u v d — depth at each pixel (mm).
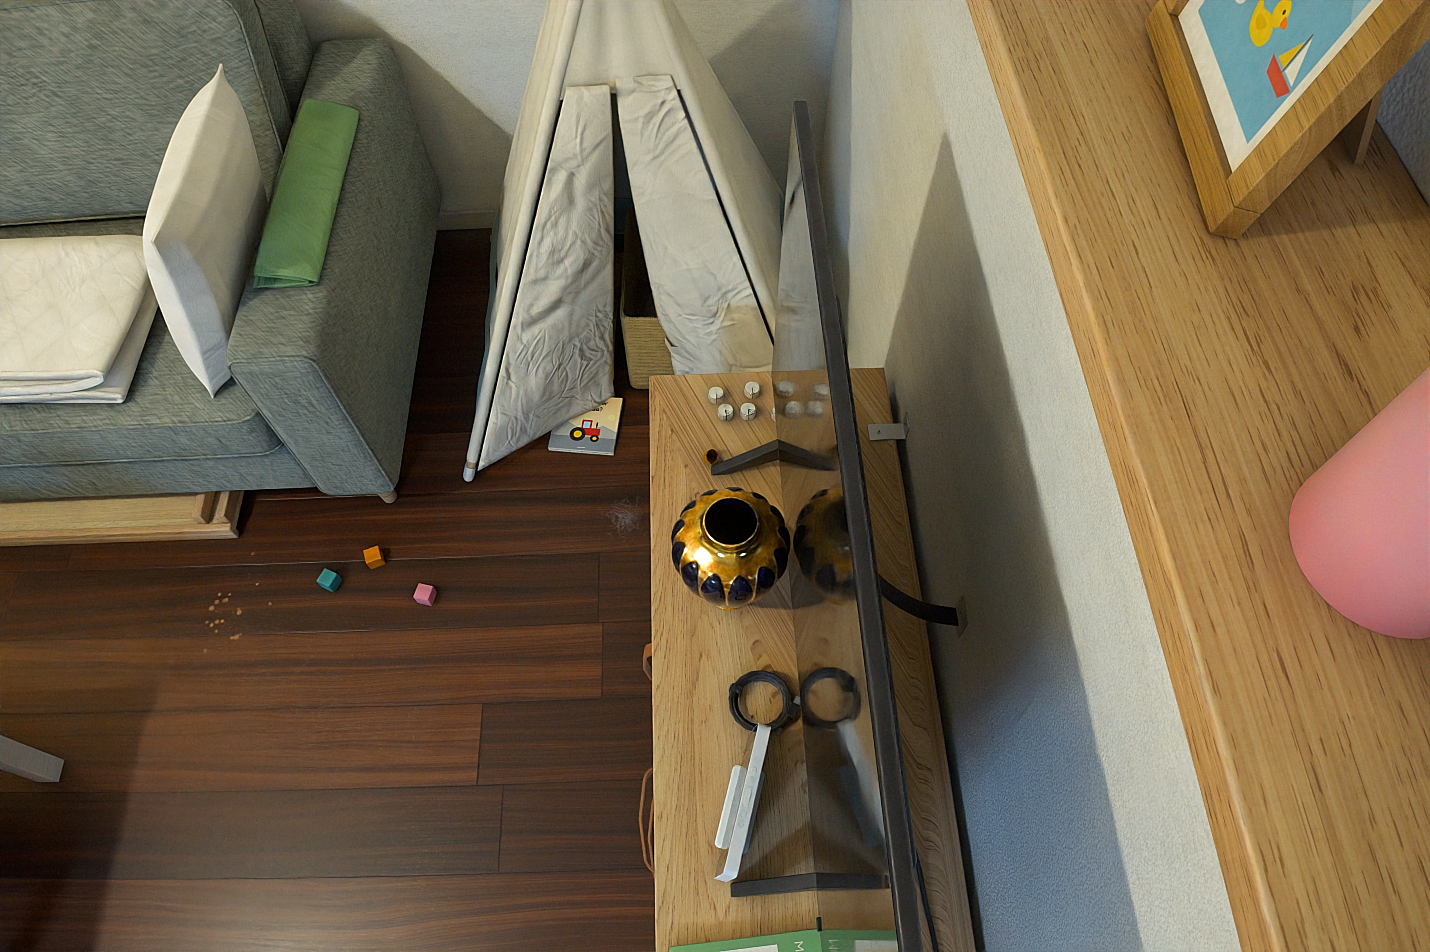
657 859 1173
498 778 1728
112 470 1793
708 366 1941
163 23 1570
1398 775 272
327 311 1545
